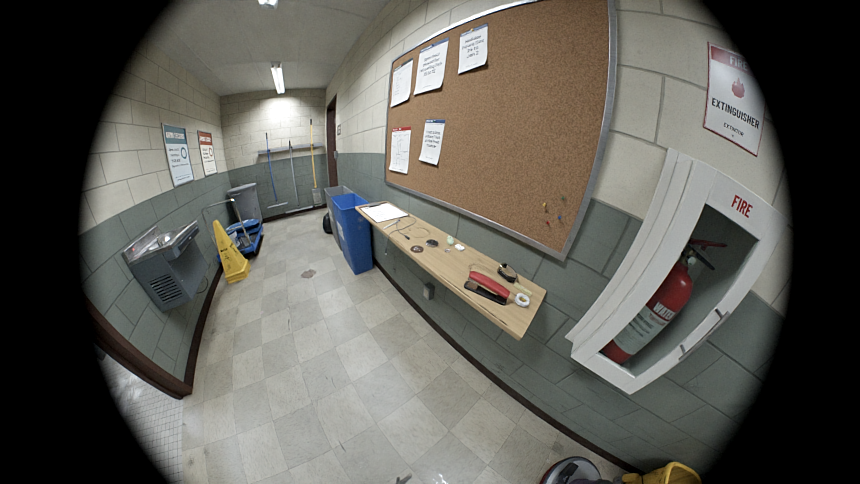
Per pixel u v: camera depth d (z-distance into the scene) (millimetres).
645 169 219
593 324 371
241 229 1566
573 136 335
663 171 177
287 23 463
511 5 233
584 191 362
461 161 655
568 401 494
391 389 817
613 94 203
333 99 1903
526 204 512
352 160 1668
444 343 1159
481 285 498
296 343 916
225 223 1489
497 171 555
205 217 988
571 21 165
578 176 363
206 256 934
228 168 1587
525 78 357
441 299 1067
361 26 803
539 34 250
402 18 560
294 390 633
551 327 542
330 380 774
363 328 1180
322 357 894
